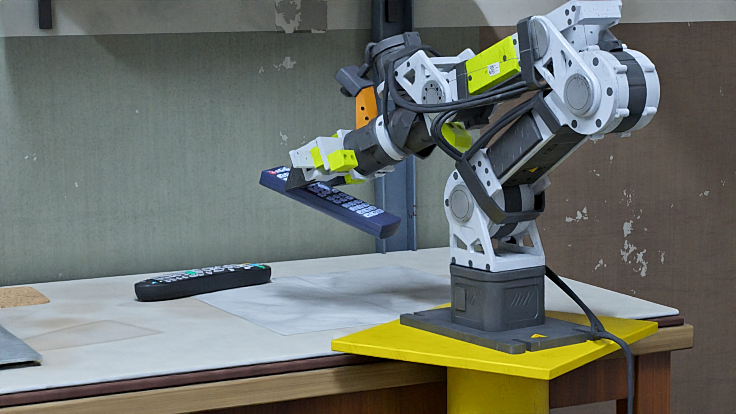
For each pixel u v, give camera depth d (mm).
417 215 2436
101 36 2191
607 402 2630
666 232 2643
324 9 2331
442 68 1786
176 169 2260
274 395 1684
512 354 1598
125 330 1842
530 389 1676
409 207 2412
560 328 1676
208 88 2267
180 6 2235
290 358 1698
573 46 1612
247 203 2313
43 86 2165
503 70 1613
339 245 2385
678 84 2619
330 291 2071
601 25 1575
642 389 1916
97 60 2193
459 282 1697
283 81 2316
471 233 1679
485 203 1652
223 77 2275
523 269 1675
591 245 2581
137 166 2235
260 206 2322
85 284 2160
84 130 2196
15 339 1744
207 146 2276
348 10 2348
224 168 2291
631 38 2569
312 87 2337
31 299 2039
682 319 1912
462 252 1694
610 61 1500
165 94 2241
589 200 2569
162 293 2018
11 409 1564
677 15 2603
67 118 2184
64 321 1902
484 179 1651
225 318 1904
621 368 1907
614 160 2581
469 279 1681
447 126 1758
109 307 1988
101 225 2222
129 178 2232
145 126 2233
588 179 2564
